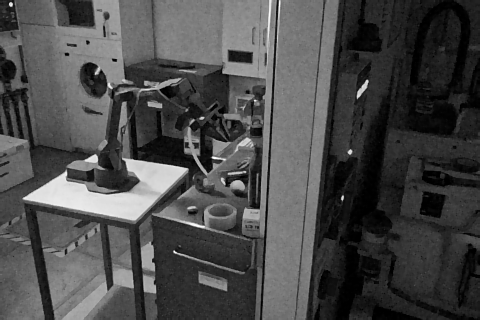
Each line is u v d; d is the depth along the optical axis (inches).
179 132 181.99
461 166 76.41
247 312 60.23
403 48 128.57
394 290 76.94
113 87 60.48
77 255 118.35
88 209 63.07
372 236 72.60
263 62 144.64
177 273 63.15
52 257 117.31
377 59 80.60
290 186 46.55
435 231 73.12
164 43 170.46
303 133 43.89
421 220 73.43
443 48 102.98
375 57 77.53
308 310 51.89
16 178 154.54
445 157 80.80
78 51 163.78
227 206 61.44
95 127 173.32
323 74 41.06
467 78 132.24
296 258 49.38
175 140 176.73
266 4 137.70
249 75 148.23
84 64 165.70
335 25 39.13
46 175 163.15
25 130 181.98
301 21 40.21
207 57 165.02
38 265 69.86
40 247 69.16
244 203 66.02
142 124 174.81
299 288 50.64
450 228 71.93
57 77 172.44
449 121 80.05
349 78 49.78
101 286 106.98
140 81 155.14
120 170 68.69
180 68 154.28
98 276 110.52
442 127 81.02
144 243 124.16
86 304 101.18
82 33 160.38
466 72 131.80
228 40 146.99
